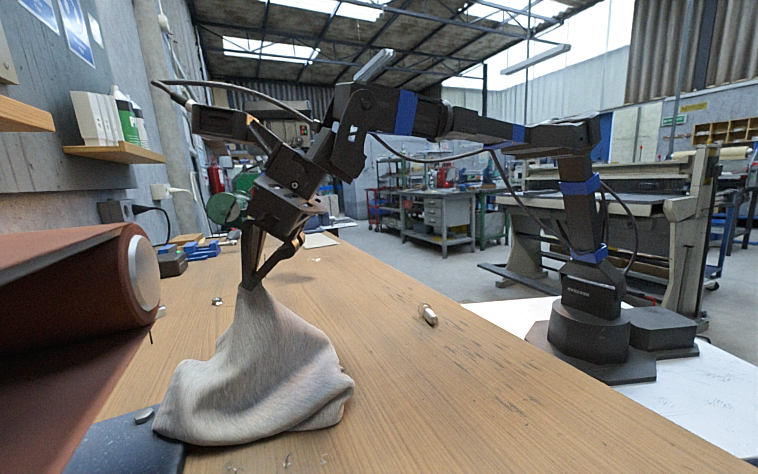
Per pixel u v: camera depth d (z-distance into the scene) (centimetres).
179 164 177.4
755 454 35.3
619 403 28.7
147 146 99.5
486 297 258.9
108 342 20.4
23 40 58.1
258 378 29.5
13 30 55.7
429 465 23.7
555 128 36.6
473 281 297.9
